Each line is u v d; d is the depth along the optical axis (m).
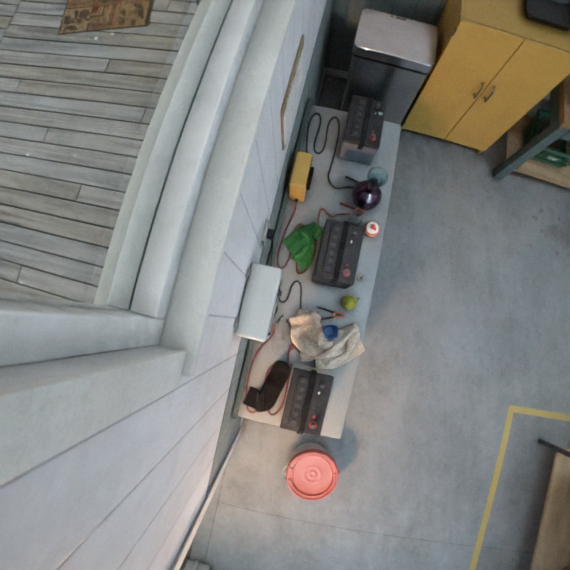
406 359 2.321
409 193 2.483
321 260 1.486
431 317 2.359
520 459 2.208
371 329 2.351
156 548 0.631
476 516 2.155
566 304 2.363
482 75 1.731
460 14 1.451
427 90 1.988
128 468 0.421
